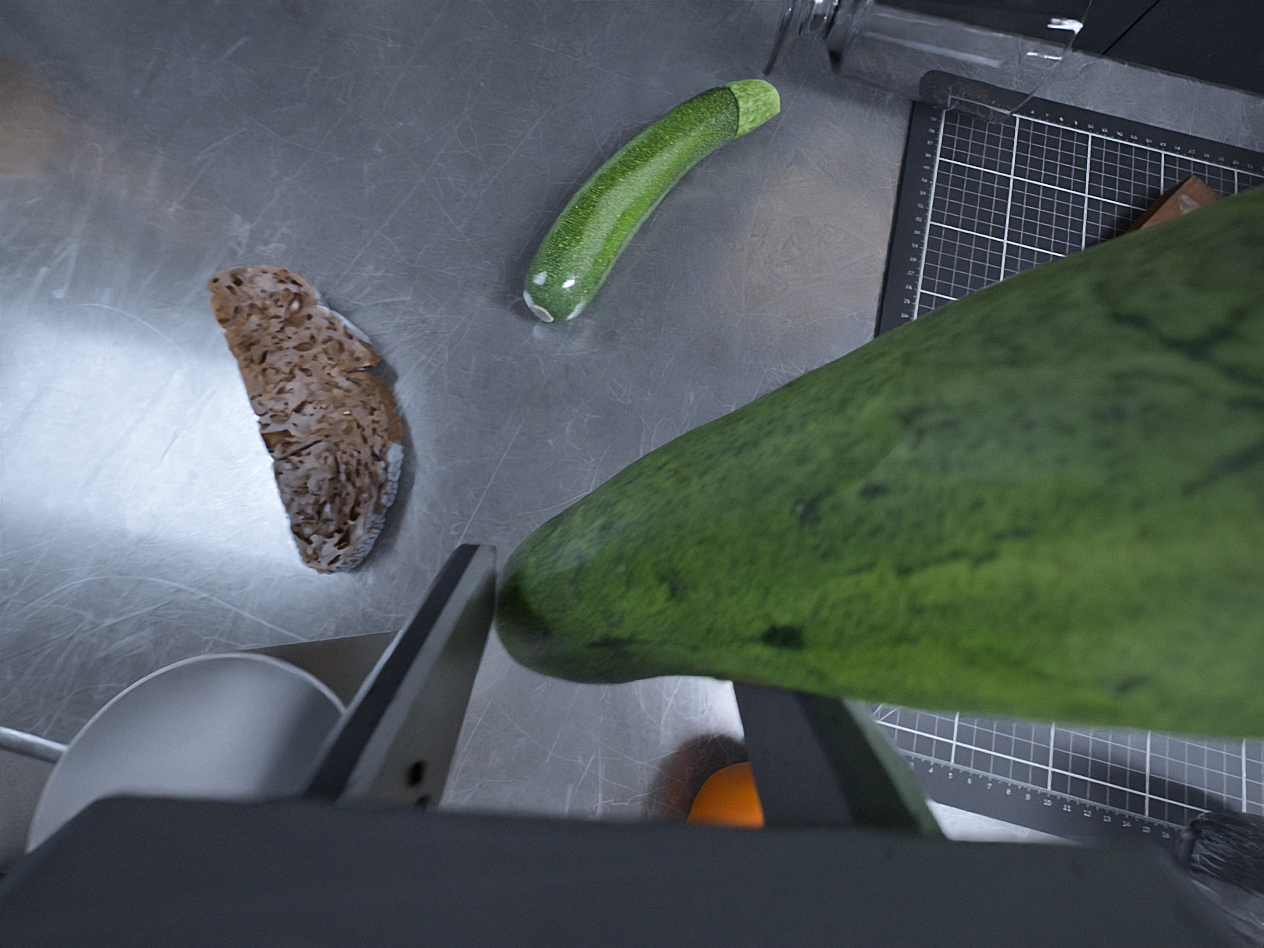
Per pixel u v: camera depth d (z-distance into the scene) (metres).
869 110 0.296
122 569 0.227
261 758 0.169
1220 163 0.294
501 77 0.292
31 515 0.231
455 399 0.250
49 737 0.212
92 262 0.258
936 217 0.279
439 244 0.267
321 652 0.136
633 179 0.238
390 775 0.051
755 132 0.290
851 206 0.282
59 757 0.212
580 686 0.224
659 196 0.257
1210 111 0.306
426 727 0.062
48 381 0.244
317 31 0.294
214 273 0.259
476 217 0.272
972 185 0.284
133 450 0.239
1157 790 0.221
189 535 0.231
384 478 0.227
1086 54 0.312
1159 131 0.297
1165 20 0.346
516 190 0.276
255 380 0.234
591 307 0.263
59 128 0.274
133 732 0.126
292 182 0.272
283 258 0.262
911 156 0.287
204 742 0.149
